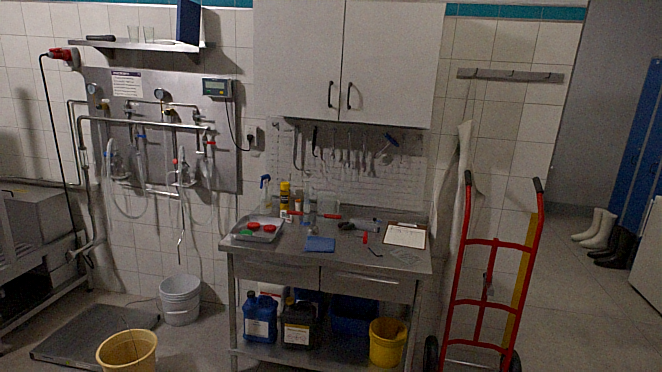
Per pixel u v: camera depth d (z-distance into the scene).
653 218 3.207
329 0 1.802
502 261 2.338
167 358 2.359
